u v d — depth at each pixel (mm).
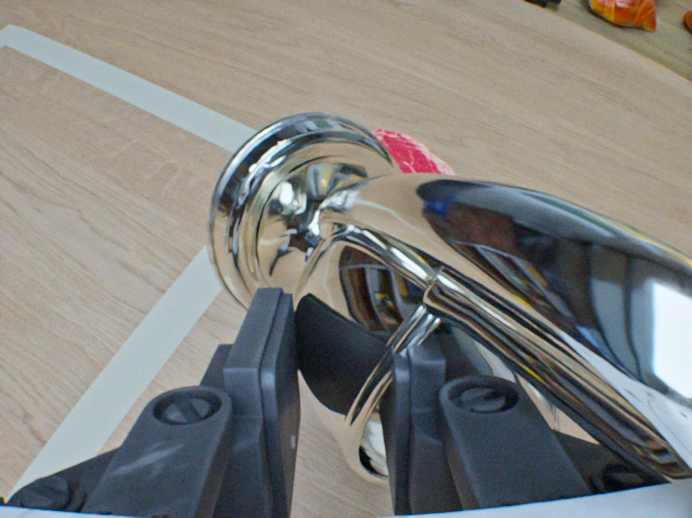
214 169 389
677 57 727
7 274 327
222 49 467
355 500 274
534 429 61
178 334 317
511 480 52
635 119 469
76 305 321
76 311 318
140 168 384
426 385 76
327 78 454
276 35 484
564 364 58
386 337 84
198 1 510
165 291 332
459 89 462
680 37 765
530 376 61
